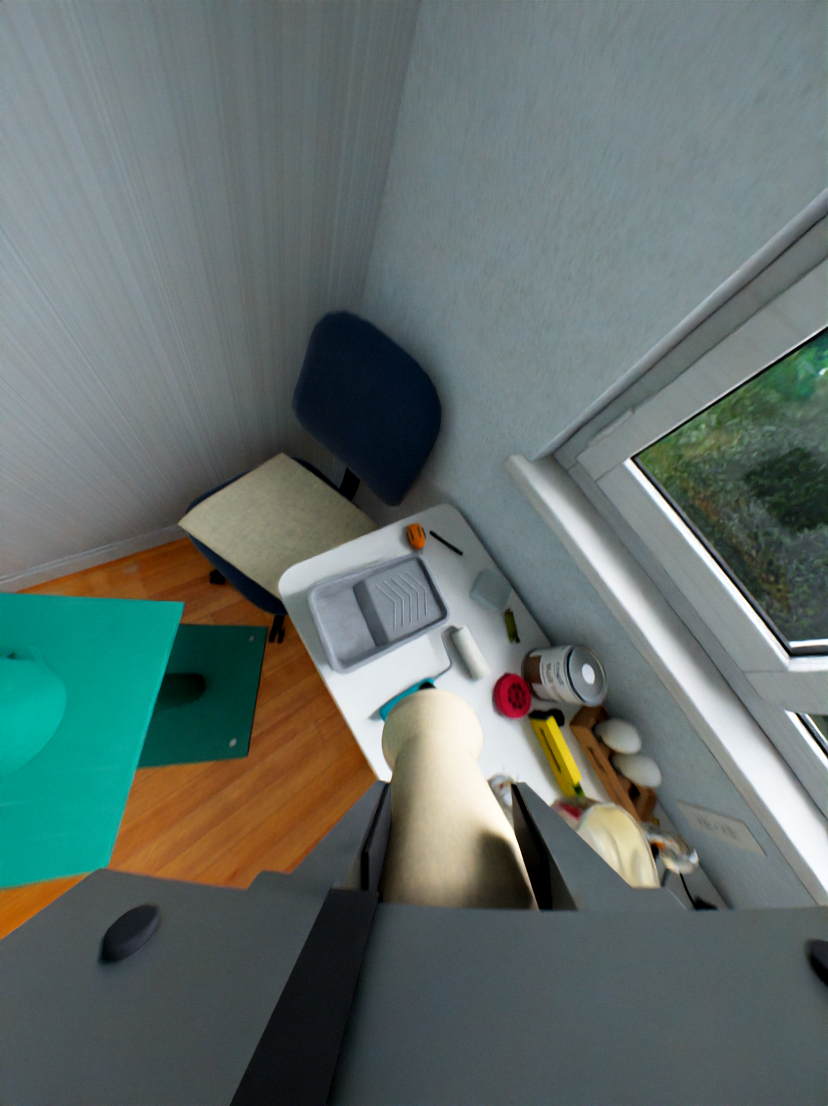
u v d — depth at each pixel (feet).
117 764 1.045
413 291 1.791
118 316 1.479
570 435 1.636
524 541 1.917
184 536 3.480
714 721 1.294
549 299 1.226
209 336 1.834
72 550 2.675
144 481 2.515
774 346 0.912
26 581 2.593
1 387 1.427
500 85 1.015
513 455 1.622
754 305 0.945
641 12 0.701
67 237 1.146
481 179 1.219
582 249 1.060
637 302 1.003
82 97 0.890
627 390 1.365
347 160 1.434
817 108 0.580
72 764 0.995
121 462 2.228
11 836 0.859
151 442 2.239
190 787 2.529
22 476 1.862
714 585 1.330
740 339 0.969
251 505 2.473
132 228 1.236
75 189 1.052
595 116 0.869
